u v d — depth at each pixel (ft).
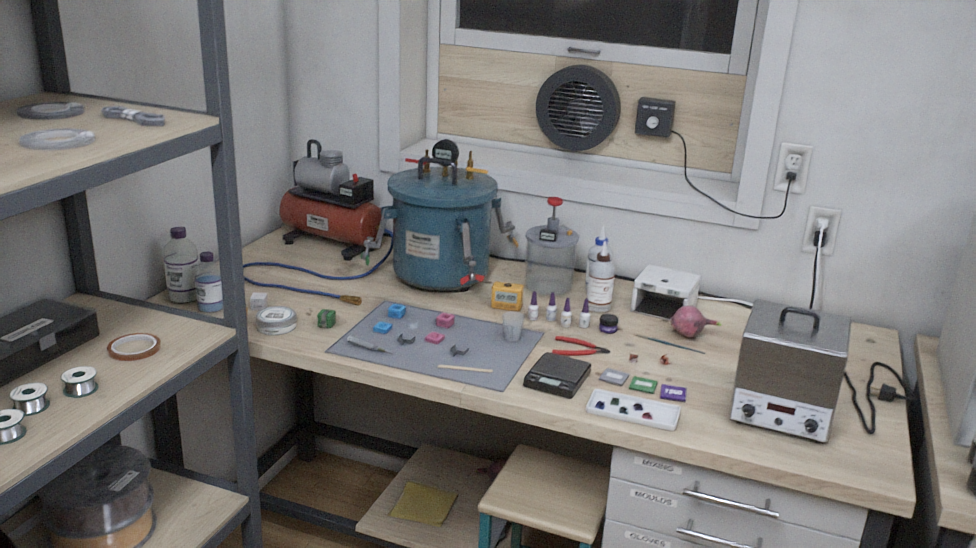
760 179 6.795
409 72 7.770
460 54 7.940
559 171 7.514
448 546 7.419
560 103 7.723
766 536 5.361
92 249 5.990
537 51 7.667
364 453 9.280
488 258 7.227
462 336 6.389
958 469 5.134
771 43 6.423
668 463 5.429
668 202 7.123
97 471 5.699
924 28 6.065
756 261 7.061
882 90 6.294
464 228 6.718
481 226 6.949
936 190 6.399
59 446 4.410
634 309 6.900
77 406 4.749
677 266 7.317
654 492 5.540
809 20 6.304
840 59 6.321
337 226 7.602
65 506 5.311
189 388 7.495
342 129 8.014
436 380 5.807
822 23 6.281
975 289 5.575
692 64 7.235
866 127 6.418
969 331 5.516
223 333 5.589
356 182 7.570
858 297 6.871
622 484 5.606
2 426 4.383
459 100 8.102
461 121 8.169
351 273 7.372
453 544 7.444
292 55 7.930
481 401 5.653
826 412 5.193
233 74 7.294
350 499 8.760
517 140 8.034
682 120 7.432
